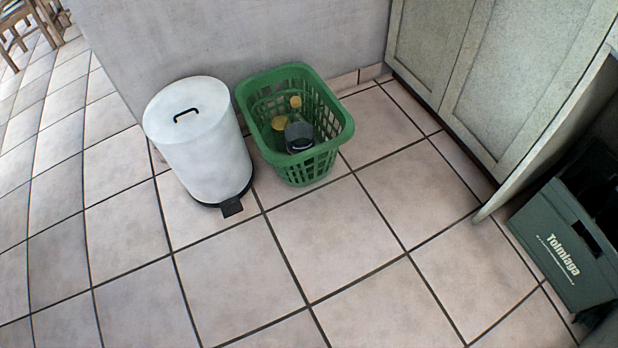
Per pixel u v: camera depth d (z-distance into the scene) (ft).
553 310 2.503
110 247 3.105
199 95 2.560
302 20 3.132
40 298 2.716
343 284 2.855
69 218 3.317
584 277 2.175
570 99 1.566
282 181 3.511
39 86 5.054
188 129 2.392
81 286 2.836
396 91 4.248
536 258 2.741
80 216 3.331
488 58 2.494
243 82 3.295
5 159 3.974
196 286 2.874
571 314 2.443
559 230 2.349
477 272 2.823
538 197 2.482
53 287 2.806
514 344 2.384
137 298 2.793
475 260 2.893
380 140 3.776
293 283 2.879
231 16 2.726
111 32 2.236
